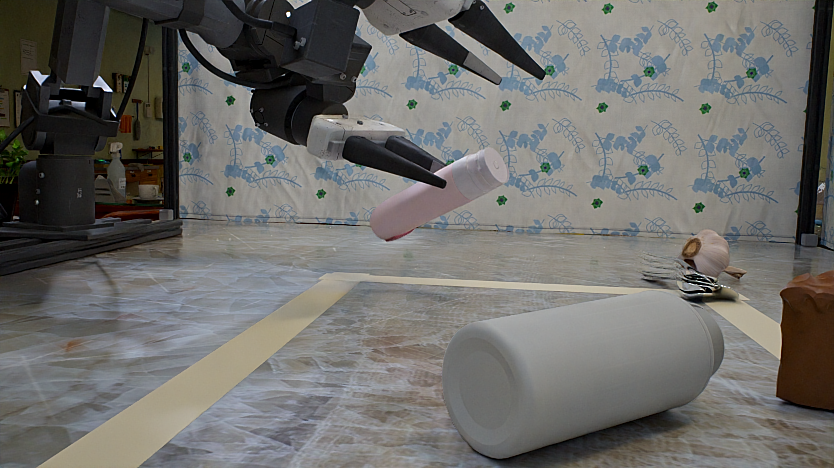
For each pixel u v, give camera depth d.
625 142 1.231
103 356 0.452
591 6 1.216
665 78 1.199
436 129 1.267
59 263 0.800
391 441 0.331
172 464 0.301
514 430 0.298
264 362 0.448
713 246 0.780
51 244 0.797
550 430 0.302
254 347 0.481
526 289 0.715
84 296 0.629
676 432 0.351
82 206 0.893
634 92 1.218
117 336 0.500
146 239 0.992
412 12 0.559
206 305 0.606
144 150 8.264
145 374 0.419
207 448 0.318
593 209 1.252
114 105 7.891
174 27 0.674
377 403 0.380
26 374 0.413
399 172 0.658
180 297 0.636
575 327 0.322
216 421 0.349
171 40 1.279
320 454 0.315
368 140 0.674
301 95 0.729
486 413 0.314
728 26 1.181
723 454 0.326
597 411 0.316
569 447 0.329
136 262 0.820
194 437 0.329
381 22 0.611
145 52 8.452
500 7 1.233
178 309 0.588
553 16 1.215
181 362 0.444
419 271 0.809
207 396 0.384
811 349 0.385
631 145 1.228
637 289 0.730
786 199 1.197
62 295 0.631
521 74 1.229
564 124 1.233
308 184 1.317
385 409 0.372
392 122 1.278
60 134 0.871
